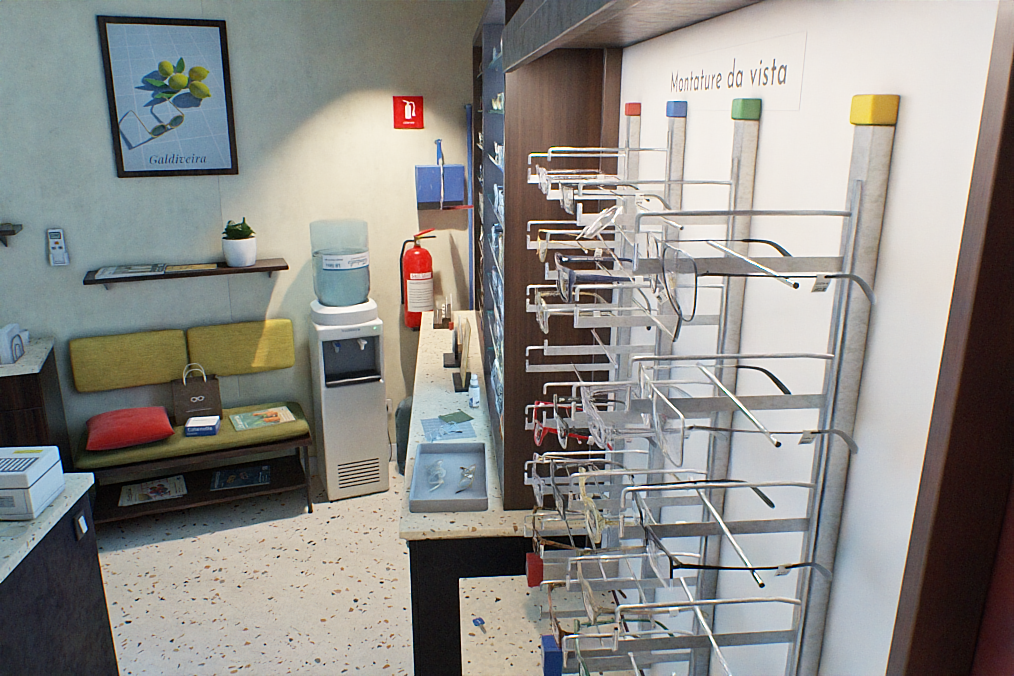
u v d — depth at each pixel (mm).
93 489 3562
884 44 565
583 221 820
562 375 1726
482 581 1681
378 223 3774
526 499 1805
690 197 1026
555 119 1568
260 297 3640
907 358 545
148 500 3378
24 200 3155
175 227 3413
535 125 1568
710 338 958
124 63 3151
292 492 3786
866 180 562
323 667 2596
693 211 570
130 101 3196
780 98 742
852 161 580
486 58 2368
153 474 3655
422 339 3157
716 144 923
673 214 569
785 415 747
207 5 3236
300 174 3567
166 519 3525
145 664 2598
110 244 3326
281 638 2737
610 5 496
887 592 574
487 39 2352
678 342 1092
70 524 1974
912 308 538
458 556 1764
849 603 630
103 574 3101
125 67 3157
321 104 3523
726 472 906
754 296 818
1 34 2978
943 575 480
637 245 572
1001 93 402
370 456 3704
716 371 872
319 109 3526
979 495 466
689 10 865
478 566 1776
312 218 3641
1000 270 425
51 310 3301
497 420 2268
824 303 665
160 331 3443
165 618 2837
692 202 1018
